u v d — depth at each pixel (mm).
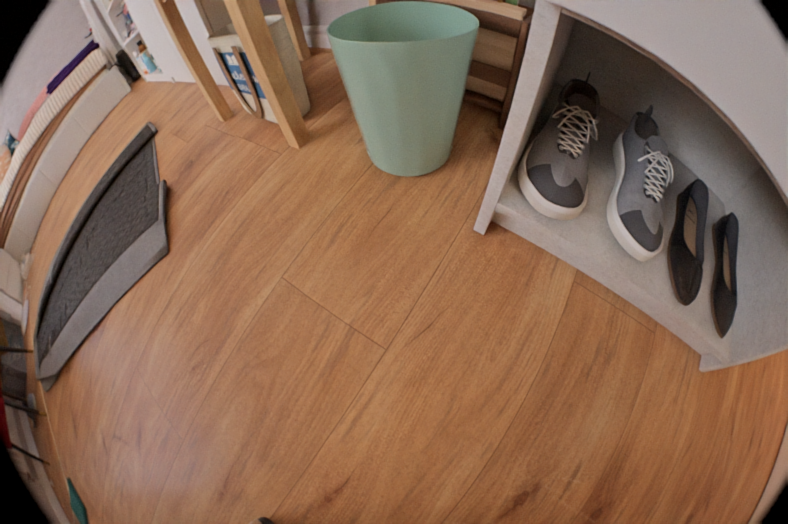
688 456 215
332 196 451
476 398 320
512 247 399
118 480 219
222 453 289
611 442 269
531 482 264
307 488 275
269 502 262
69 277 430
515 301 367
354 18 297
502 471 276
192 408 316
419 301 375
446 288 380
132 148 598
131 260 412
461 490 270
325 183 464
